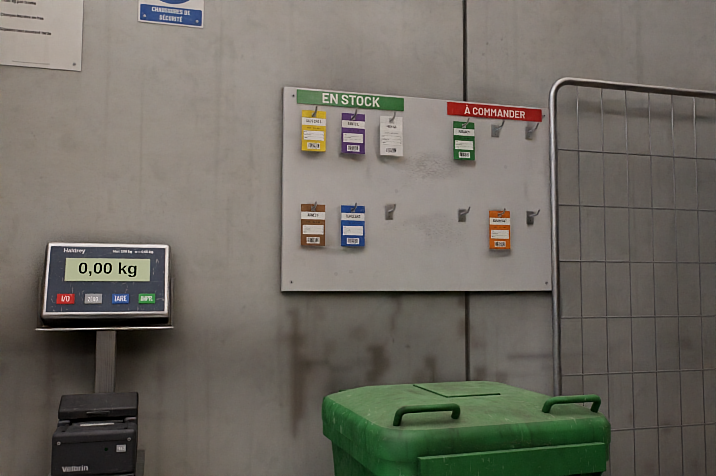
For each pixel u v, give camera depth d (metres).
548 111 1.915
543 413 1.296
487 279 1.828
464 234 1.818
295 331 1.692
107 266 1.503
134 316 1.485
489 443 1.217
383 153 1.748
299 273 1.686
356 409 1.366
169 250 1.559
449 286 1.796
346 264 1.721
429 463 1.163
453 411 1.235
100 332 1.472
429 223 1.792
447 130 1.824
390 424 1.217
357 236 1.714
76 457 1.217
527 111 1.894
